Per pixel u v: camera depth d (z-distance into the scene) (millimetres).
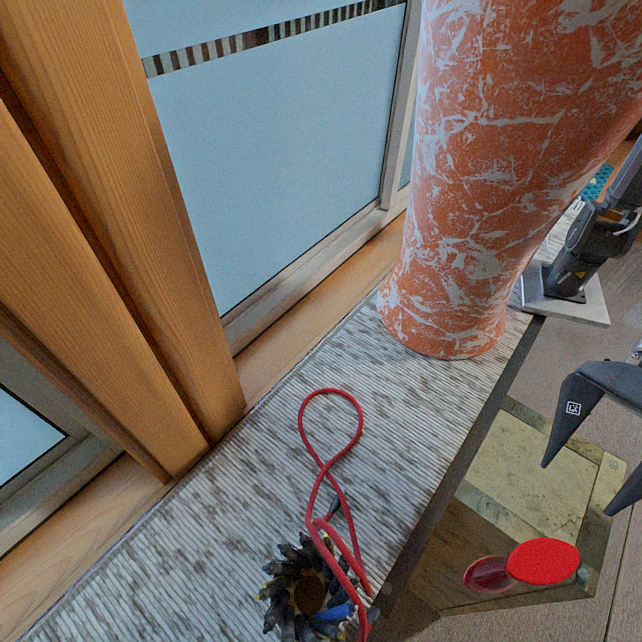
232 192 557
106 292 295
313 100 597
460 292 552
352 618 414
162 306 349
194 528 469
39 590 463
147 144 267
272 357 698
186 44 400
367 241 931
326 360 640
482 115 360
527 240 473
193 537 462
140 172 271
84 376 323
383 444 545
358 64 642
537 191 403
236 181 553
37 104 206
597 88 314
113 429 400
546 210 431
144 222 292
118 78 232
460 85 357
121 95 238
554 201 421
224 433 583
